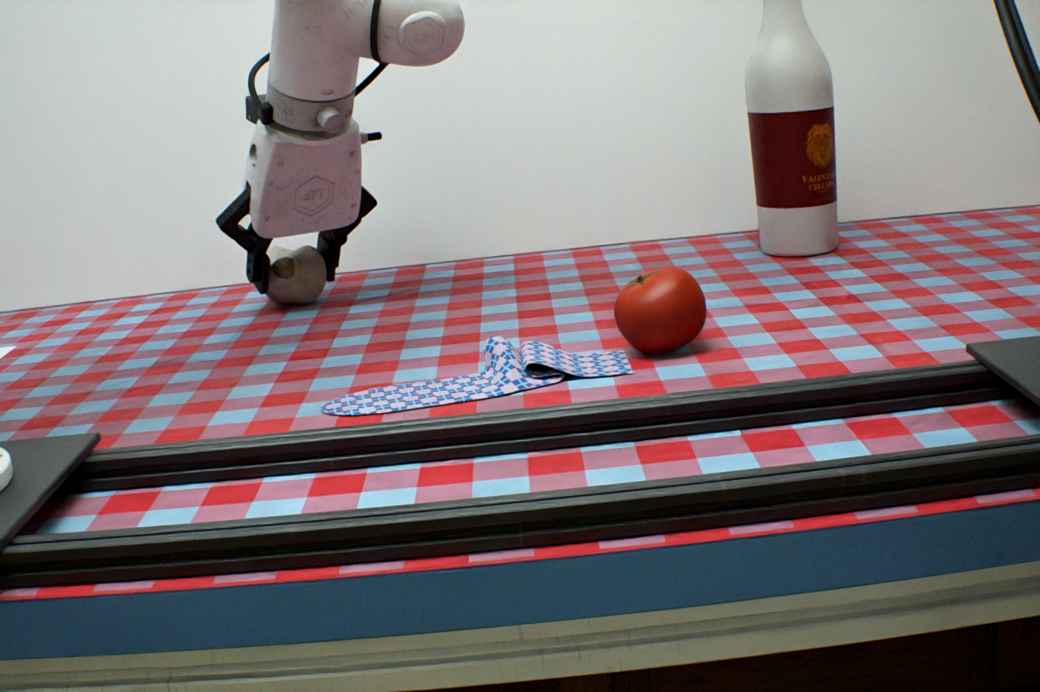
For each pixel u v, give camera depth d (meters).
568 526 0.561
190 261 1.281
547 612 0.557
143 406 0.866
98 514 0.660
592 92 1.237
